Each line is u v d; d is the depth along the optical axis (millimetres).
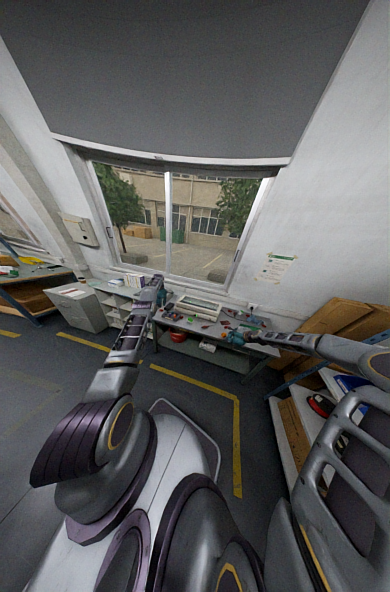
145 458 418
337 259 1029
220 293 1483
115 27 851
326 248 1009
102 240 1583
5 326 1855
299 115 774
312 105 758
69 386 1314
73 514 335
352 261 1016
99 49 894
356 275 1058
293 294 1268
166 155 973
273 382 1561
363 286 1088
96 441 312
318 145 806
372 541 212
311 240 1004
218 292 1483
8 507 911
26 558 836
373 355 290
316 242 1003
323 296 1204
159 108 899
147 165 1135
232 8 740
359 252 980
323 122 777
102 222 1506
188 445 467
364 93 735
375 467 235
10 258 1775
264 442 1153
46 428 1105
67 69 967
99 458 311
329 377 862
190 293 1641
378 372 269
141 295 729
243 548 281
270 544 261
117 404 358
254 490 992
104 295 1691
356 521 228
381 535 210
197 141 904
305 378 1348
